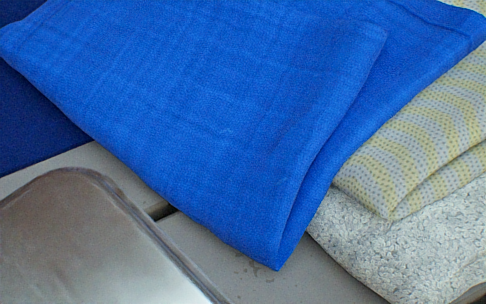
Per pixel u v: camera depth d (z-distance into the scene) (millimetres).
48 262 195
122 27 359
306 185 315
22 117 362
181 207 333
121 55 353
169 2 357
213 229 328
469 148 314
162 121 338
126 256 196
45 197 204
